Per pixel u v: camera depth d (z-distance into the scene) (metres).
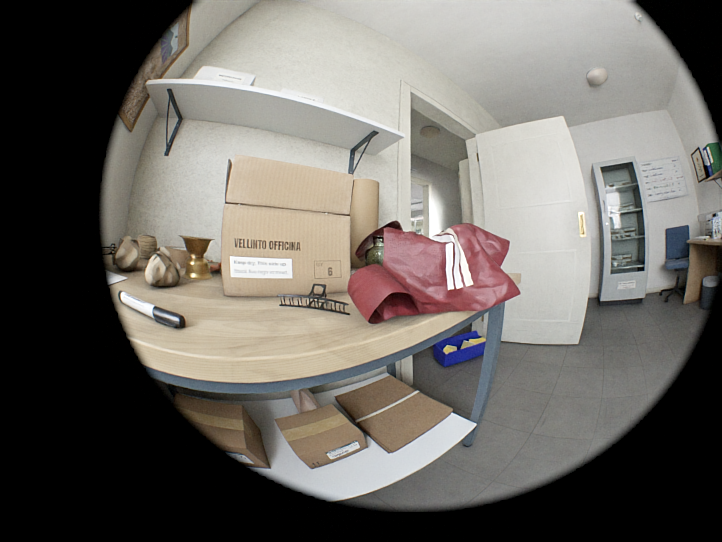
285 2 0.466
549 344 1.059
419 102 1.288
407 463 0.172
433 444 0.261
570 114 1.846
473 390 0.746
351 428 0.261
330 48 0.760
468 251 0.316
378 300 0.183
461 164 2.230
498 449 0.250
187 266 0.187
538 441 0.214
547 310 1.146
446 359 1.043
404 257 0.292
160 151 0.224
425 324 0.206
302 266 0.282
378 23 0.943
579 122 1.954
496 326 0.417
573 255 1.102
